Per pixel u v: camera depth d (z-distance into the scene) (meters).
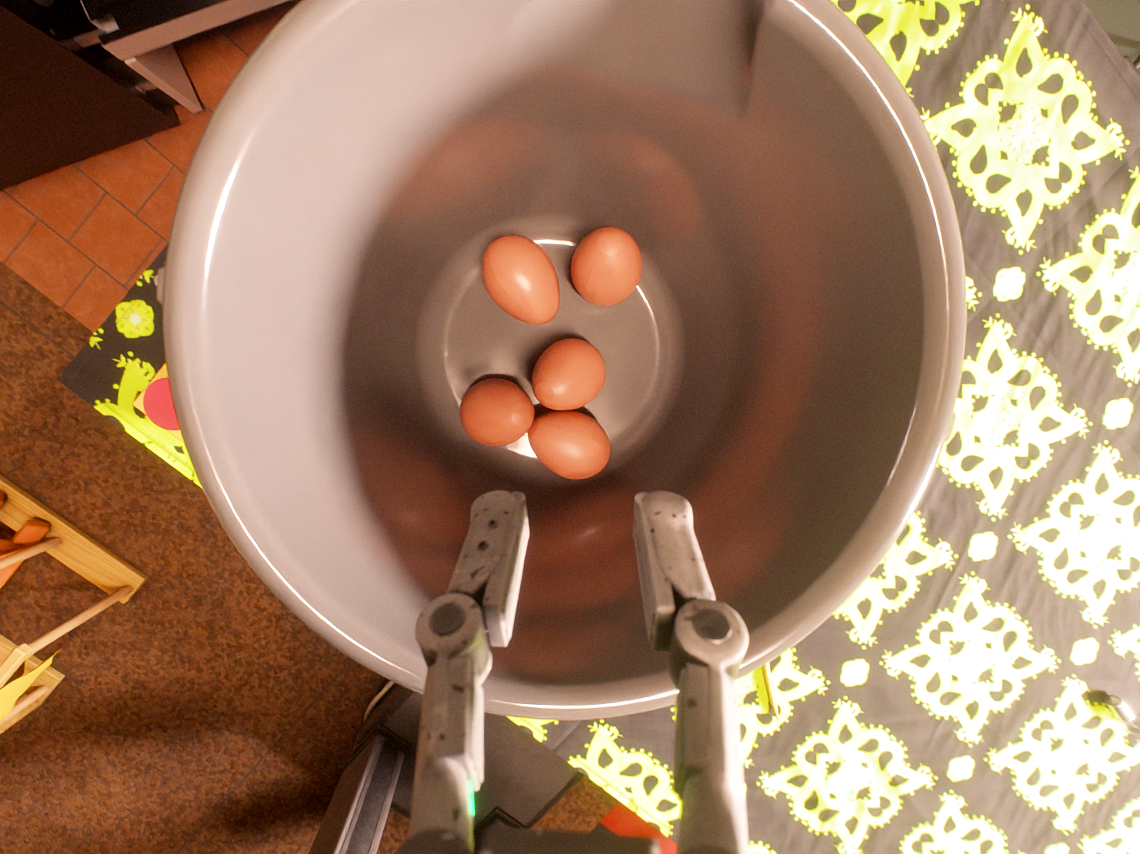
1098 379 0.480
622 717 0.500
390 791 0.941
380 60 0.197
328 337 0.274
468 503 0.359
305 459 0.241
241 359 0.208
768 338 0.314
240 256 0.198
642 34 0.222
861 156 0.209
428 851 0.061
